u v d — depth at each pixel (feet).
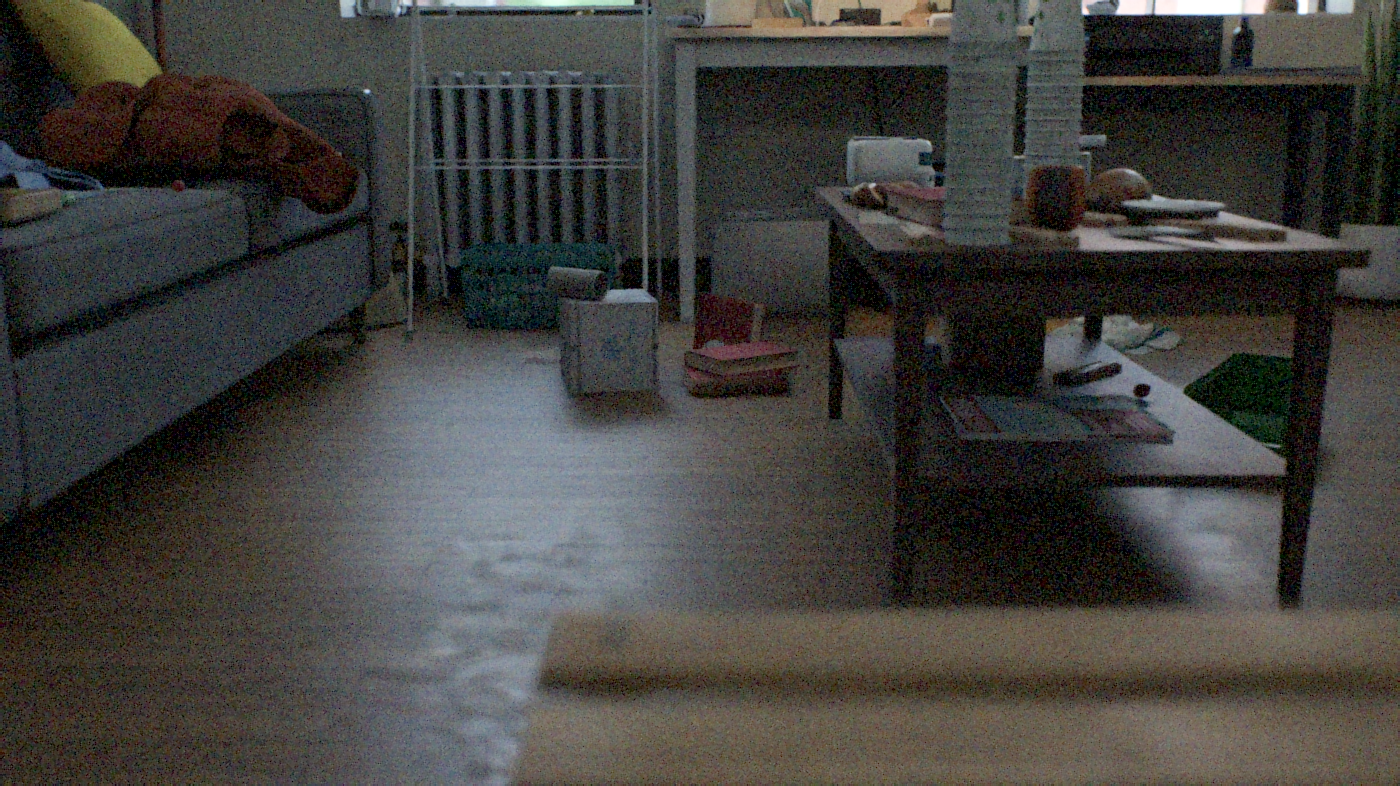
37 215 5.589
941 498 6.791
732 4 12.194
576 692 1.895
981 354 7.423
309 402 8.918
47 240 5.367
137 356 6.234
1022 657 1.915
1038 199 5.612
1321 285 5.190
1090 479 5.392
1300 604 5.389
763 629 2.017
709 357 9.169
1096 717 1.732
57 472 5.468
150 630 5.175
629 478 7.159
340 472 7.292
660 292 12.760
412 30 11.167
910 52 11.460
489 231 13.404
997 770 1.599
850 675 1.887
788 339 11.072
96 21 9.176
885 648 1.947
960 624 2.033
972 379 7.150
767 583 5.639
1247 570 5.768
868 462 7.446
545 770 1.603
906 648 1.947
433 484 7.064
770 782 1.576
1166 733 1.689
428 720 4.430
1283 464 5.528
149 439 7.993
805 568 5.813
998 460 5.604
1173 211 5.830
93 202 6.368
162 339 6.519
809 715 1.741
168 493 6.925
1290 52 13.160
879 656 1.920
